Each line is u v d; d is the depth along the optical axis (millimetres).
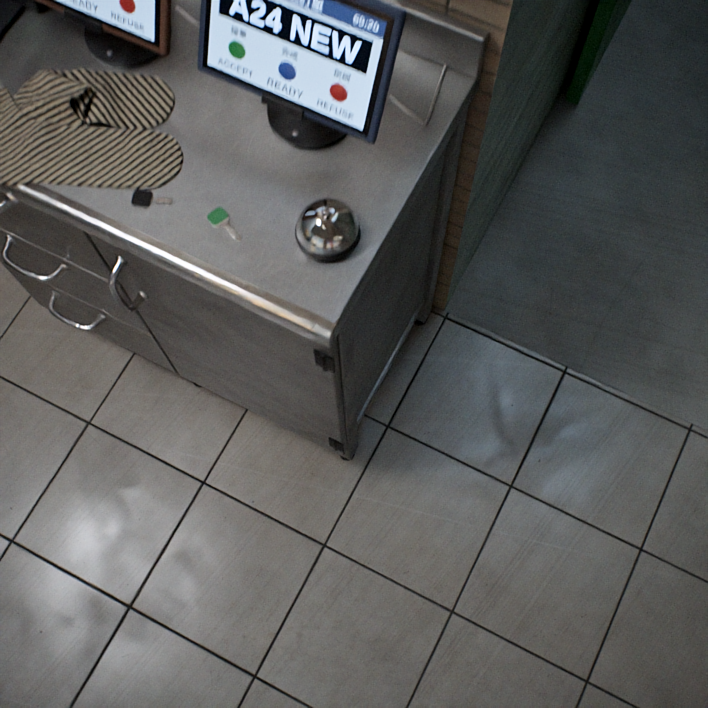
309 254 1099
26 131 1172
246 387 1606
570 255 2059
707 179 2126
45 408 1943
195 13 1247
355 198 1139
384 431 1917
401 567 1813
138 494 1873
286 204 1137
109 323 1687
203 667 1750
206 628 1776
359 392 1622
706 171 2134
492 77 1215
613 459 1887
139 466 1895
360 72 1000
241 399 1727
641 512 1847
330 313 1082
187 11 1248
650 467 1880
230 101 1194
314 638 1767
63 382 1964
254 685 1737
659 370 1956
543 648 1754
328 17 974
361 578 1807
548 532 1834
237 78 1081
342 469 1887
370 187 1144
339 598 1793
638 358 1967
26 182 1150
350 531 1840
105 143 1169
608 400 1934
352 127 1054
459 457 1893
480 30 1132
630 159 2148
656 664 1741
